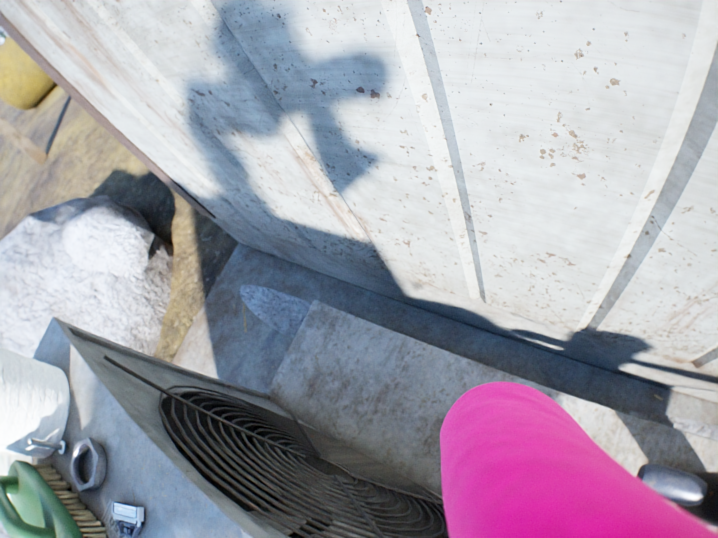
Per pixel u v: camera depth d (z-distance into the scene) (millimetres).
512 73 272
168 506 256
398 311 1082
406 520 688
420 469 733
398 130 408
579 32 213
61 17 453
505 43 251
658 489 429
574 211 385
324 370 919
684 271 366
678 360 573
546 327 751
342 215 705
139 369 521
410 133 403
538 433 81
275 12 317
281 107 481
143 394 425
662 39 183
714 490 397
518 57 256
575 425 109
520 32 236
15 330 1062
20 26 529
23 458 321
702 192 265
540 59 248
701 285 368
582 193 353
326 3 286
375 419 819
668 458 566
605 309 555
